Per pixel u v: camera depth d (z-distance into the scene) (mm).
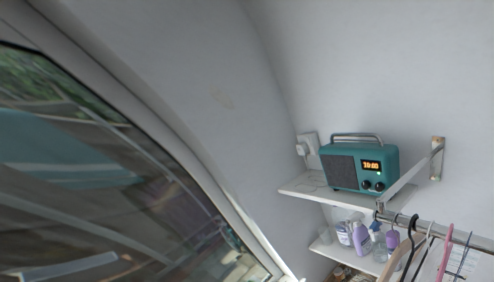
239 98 435
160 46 329
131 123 387
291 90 512
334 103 506
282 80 494
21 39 316
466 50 302
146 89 340
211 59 374
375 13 311
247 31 407
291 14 367
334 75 435
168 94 342
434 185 600
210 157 440
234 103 430
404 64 362
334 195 602
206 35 363
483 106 372
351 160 483
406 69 370
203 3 356
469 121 413
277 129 582
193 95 366
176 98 350
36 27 321
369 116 504
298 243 908
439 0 271
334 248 939
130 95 371
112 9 300
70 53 335
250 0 387
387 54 357
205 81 374
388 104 457
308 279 1064
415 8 287
